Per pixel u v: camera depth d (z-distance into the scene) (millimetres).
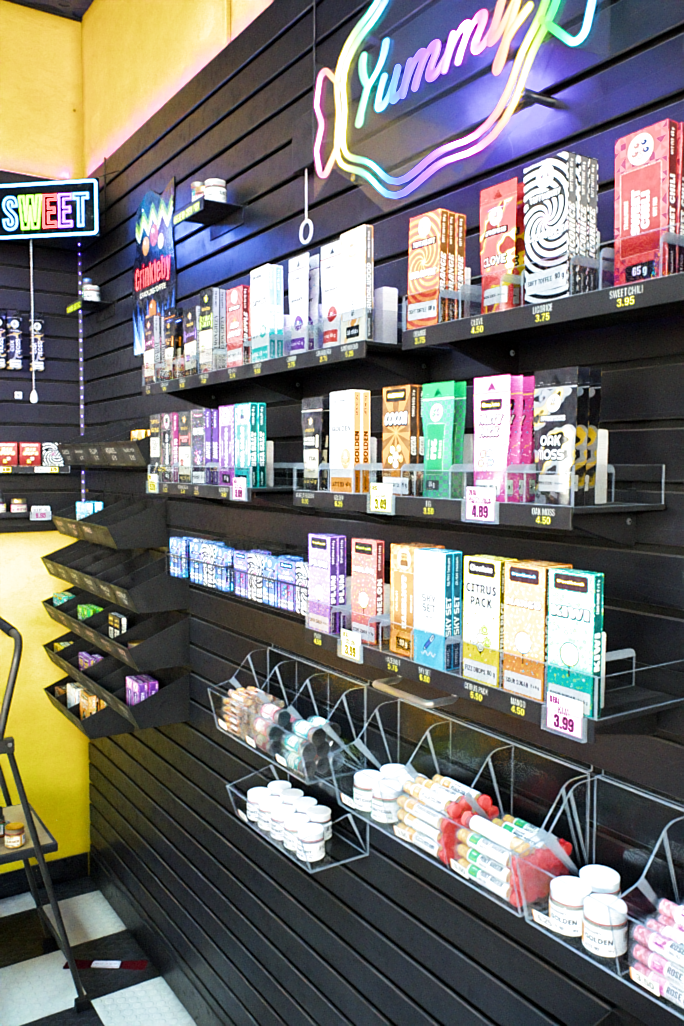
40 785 3000
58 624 3004
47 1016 2320
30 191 2582
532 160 1178
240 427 1594
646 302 831
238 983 2064
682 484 1012
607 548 1091
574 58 1108
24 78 2843
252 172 1869
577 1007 1156
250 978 2007
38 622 2966
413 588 1191
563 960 1175
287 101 1732
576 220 925
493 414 1033
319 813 1618
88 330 2909
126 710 2208
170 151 2253
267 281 1487
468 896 1338
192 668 2241
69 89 2925
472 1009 1342
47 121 2891
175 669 2333
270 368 1479
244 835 2009
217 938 2161
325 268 1341
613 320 1020
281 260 1805
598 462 978
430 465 1128
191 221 2018
